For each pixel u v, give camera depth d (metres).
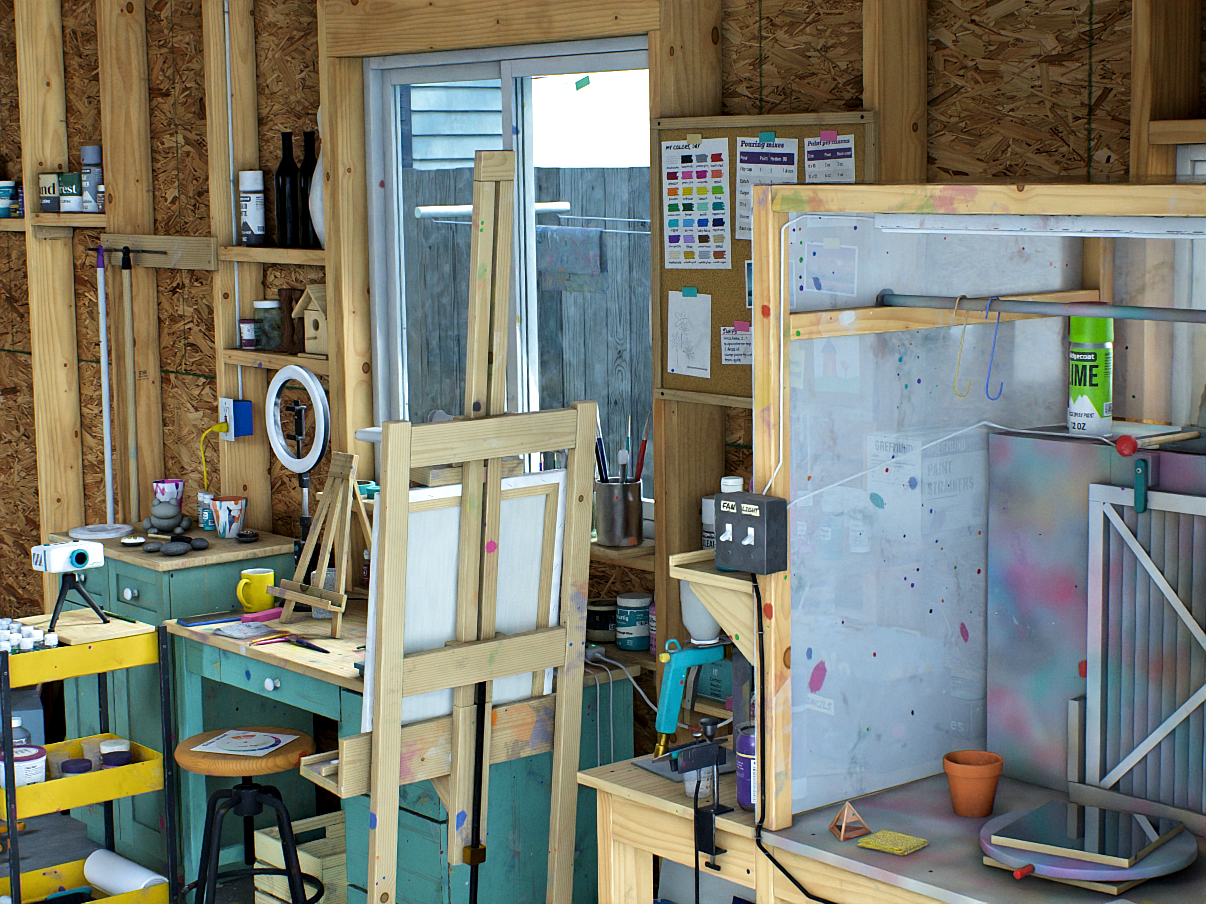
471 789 3.932
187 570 5.580
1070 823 3.125
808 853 3.209
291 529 6.134
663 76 4.558
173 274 6.508
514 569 3.958
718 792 3.381
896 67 4.134
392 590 3.700
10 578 7.590
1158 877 3.044
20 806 4.933
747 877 3.354
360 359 5.617
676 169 4.533
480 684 3.876
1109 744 3.357
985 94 4.089
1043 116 3.991
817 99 4.421
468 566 3.828
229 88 5.987
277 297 6.073
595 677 4.686
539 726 4.038
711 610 3.351
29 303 6.948
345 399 5.601
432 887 4.521
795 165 4.269
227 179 6.015
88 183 6.643
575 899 4.726
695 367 4.547
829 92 4.394
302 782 5.860
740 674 3.668
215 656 5.173
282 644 5.022
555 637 3.956
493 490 3.830
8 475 7.522
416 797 4.534
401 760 3.848
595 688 4.707
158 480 6.167
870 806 3.396
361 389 5.627
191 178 6.372
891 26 4.116
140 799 5.767
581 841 4.721
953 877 3.058
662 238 4.589
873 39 4.101
